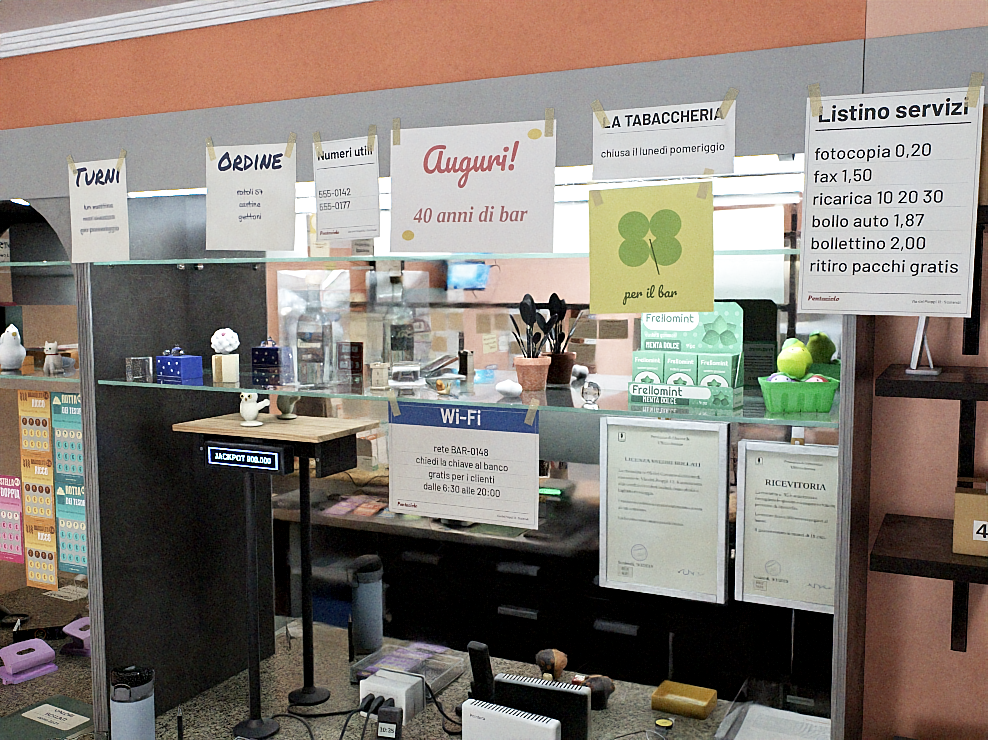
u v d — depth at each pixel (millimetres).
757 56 1402
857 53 1343
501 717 1906
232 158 1836
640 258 1499
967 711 1631
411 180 1669
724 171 1433
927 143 1313
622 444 1838
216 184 1858
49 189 2058
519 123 1573
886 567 1404
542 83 1550
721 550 1765
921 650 1655
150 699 1894
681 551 1805
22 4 1827
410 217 1675
